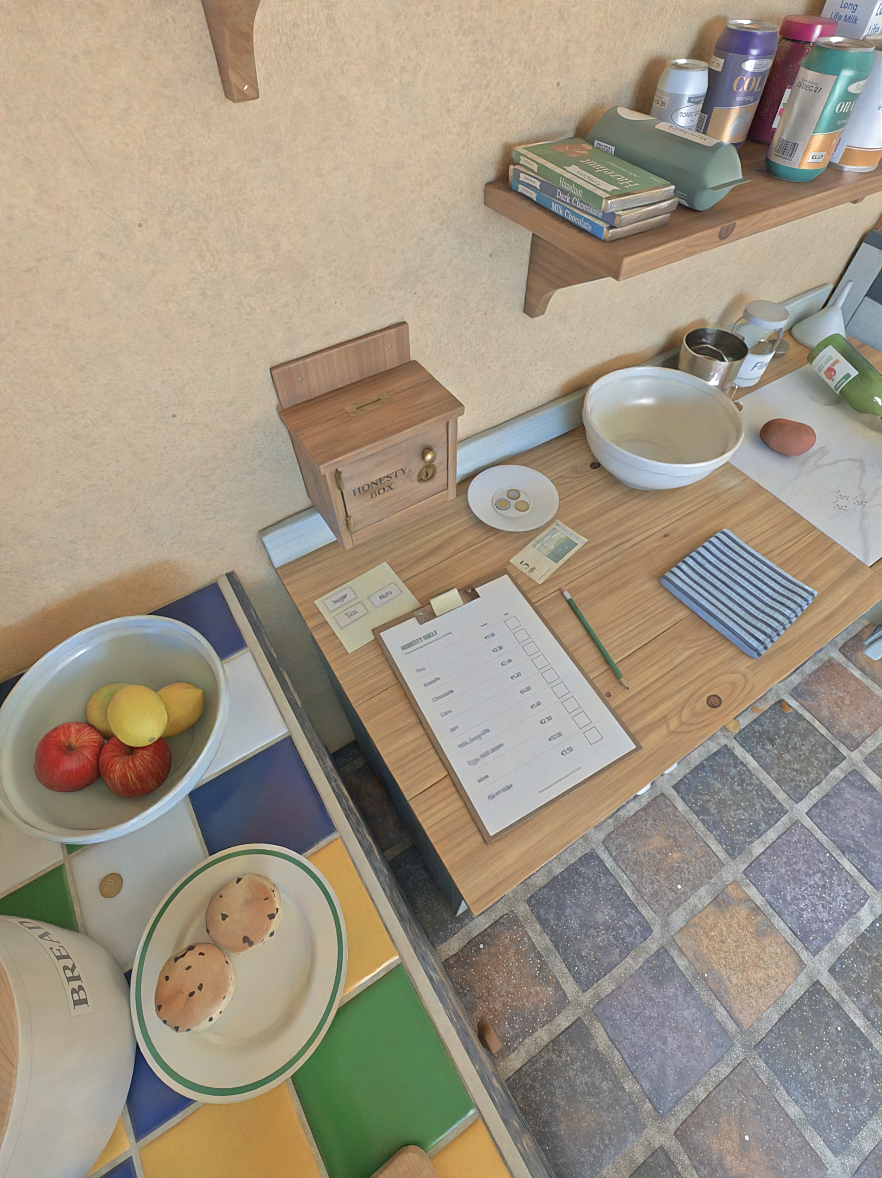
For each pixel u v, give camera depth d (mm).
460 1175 423
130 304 474
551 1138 1056
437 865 878
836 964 1213
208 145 423
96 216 417
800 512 860
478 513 842
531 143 570
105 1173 425
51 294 436
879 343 1150
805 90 514
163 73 378
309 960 505
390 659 715
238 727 648
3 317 429
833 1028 1145
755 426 983
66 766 534
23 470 524
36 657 698
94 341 479
